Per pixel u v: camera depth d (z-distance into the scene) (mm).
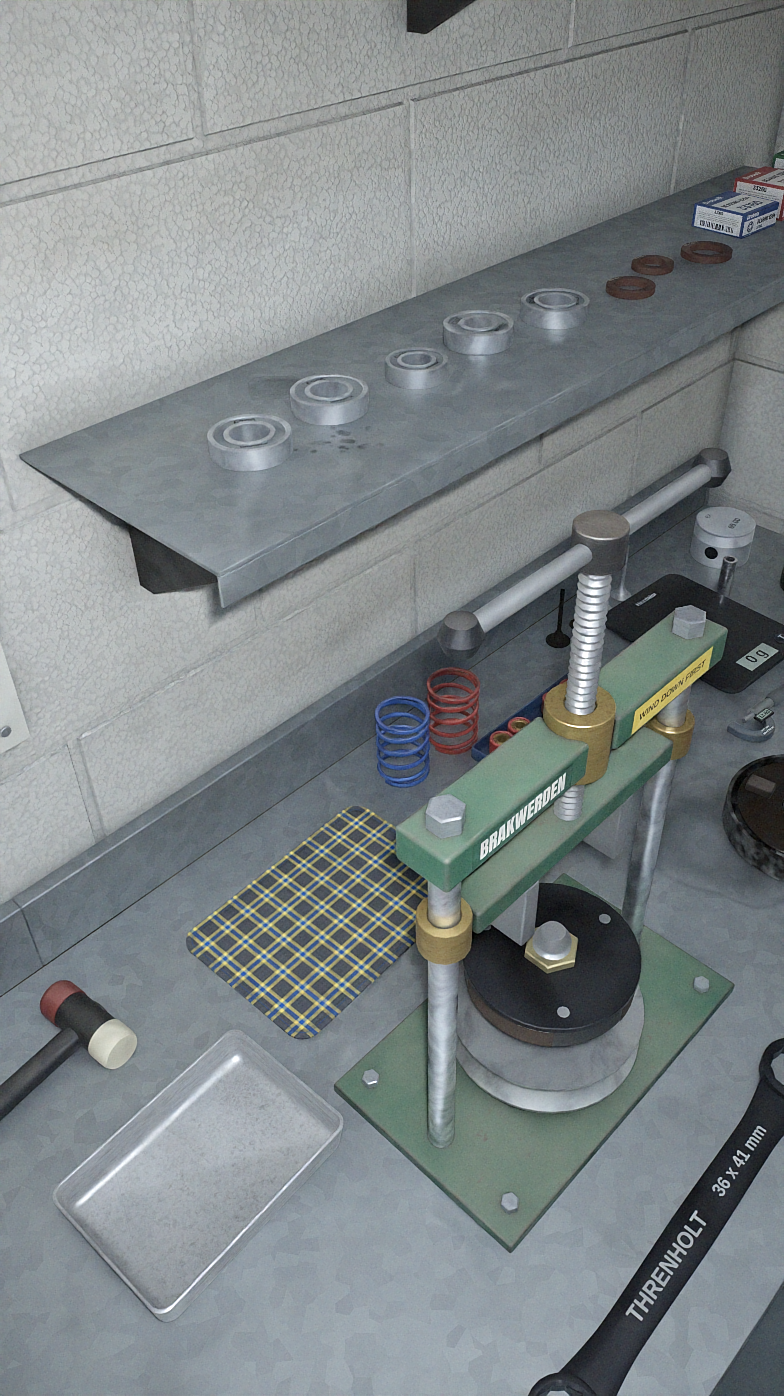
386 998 1017
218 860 1154
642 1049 956
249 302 903
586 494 1453
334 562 1134
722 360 1576
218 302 881
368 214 956
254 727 1156
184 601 1000
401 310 1016
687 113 1238
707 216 1168
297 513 732
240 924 1085
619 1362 770
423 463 782
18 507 830
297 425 834
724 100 1281
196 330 877
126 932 1084
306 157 881
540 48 1021
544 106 1059
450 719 1313
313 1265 833
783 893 1102
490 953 896
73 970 1050
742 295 1024
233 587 693
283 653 1137
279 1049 978
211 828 1151
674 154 1260
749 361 1585
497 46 980
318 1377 774
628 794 820
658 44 1145
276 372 913
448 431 820
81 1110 937
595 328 970
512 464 1294
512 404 854
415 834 651
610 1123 904
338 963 1046
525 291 1046
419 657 1298
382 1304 811
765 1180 876
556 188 1127
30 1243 851
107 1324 805
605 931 910
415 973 1038
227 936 1074
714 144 1306
